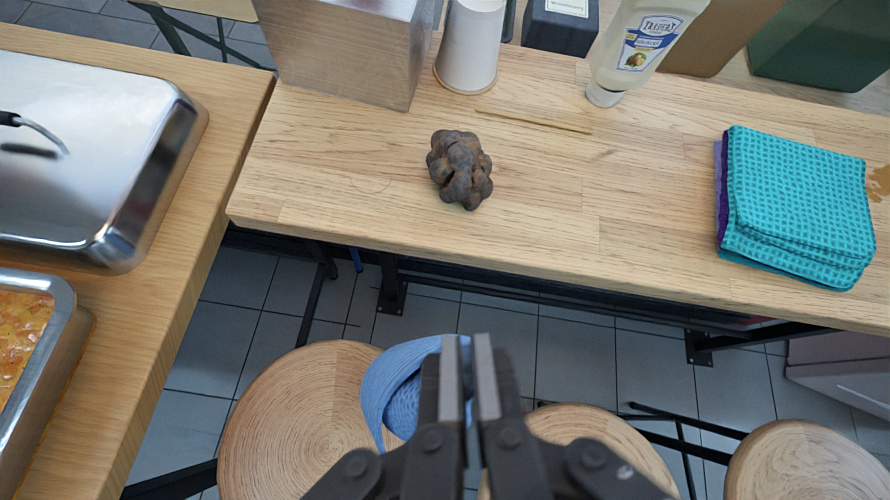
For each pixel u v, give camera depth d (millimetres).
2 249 419
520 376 1327
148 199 455
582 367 1358
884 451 1348
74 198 420
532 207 394
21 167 427
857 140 471
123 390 405
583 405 592
